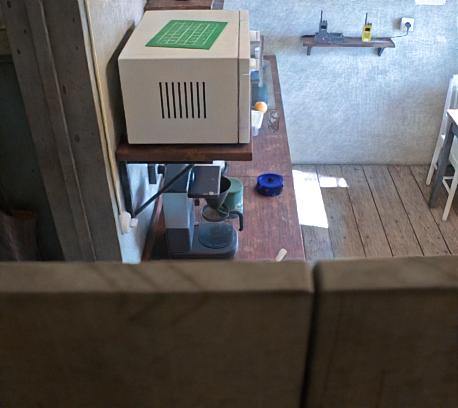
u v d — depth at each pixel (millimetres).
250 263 210
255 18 3399
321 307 201
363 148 3966
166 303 198
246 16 1553
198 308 200
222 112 1345
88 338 211
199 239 1872
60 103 1155
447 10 3321
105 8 1280
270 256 1857
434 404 244
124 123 1513
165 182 1698
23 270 208
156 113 1350
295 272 206
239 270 207
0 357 219
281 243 1914
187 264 210
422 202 3625
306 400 240
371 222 3447
